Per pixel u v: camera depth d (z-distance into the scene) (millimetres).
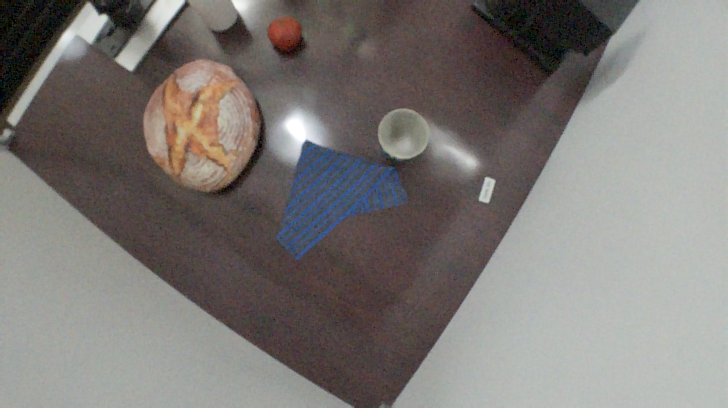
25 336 335
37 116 721
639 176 392
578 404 280
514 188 717
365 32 741
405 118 656
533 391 347
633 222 359
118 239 701
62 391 308
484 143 724
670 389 210
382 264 703
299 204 695
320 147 703
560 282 430
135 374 403
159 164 644
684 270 258
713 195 268
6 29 1389
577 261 422
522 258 574
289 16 742
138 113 723
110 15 665
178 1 731
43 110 722
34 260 459
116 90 726
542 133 727
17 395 272
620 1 528
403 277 701
